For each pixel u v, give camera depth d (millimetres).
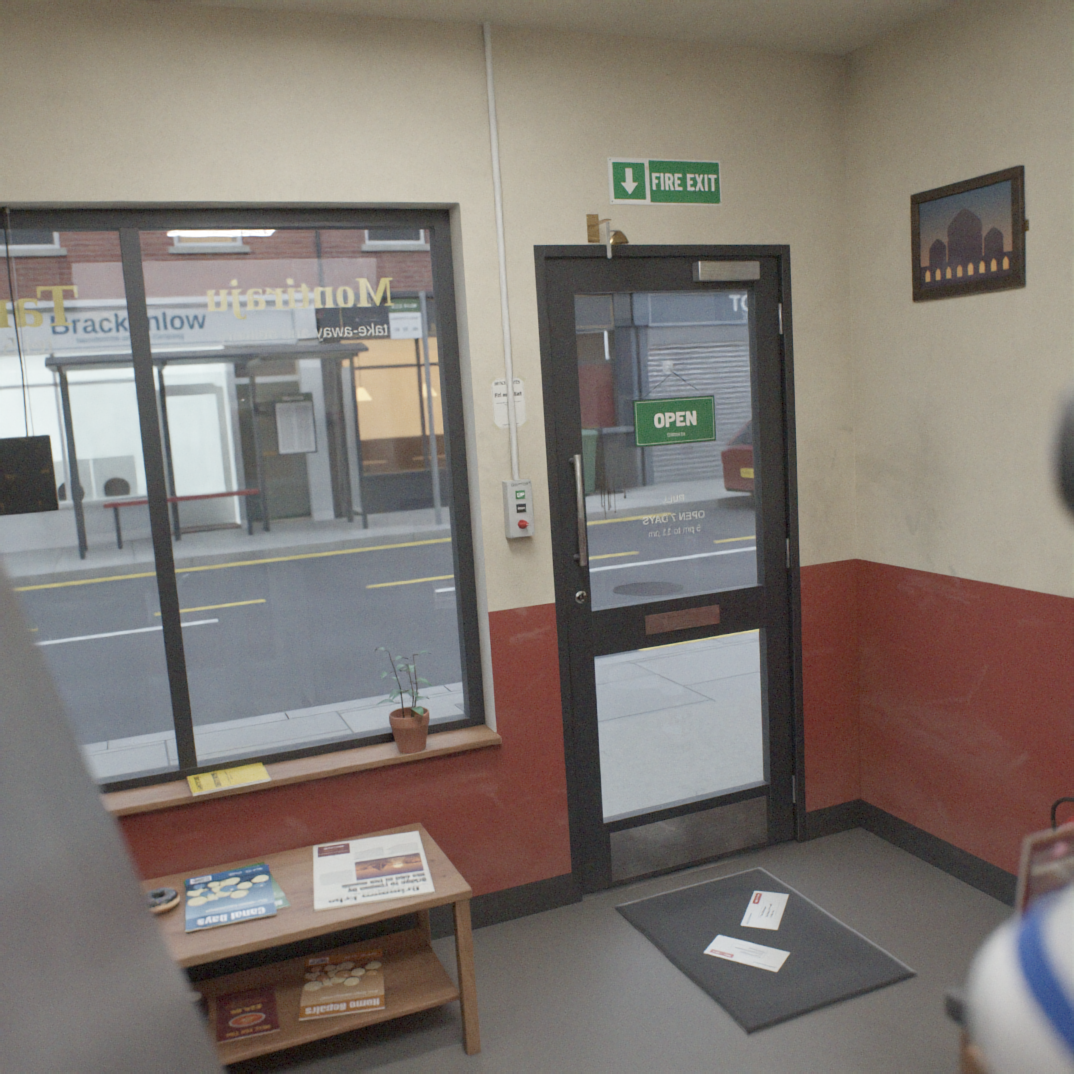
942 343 3118
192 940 2334
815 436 3486
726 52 3209
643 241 3167
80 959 508
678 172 3185
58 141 2529
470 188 2943
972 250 2952
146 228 2732
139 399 2758
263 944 2327
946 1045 2475
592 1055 2537
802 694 3578
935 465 3203
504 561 3102
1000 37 2784
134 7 2562
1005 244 2841
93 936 560
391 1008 2528
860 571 3591
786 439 3452
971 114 2910
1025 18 2701
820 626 3577
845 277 3467
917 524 3305
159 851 2802
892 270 3280
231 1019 2515
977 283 2939
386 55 2813
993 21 2798
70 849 593
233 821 2871
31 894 464
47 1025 406
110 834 763
